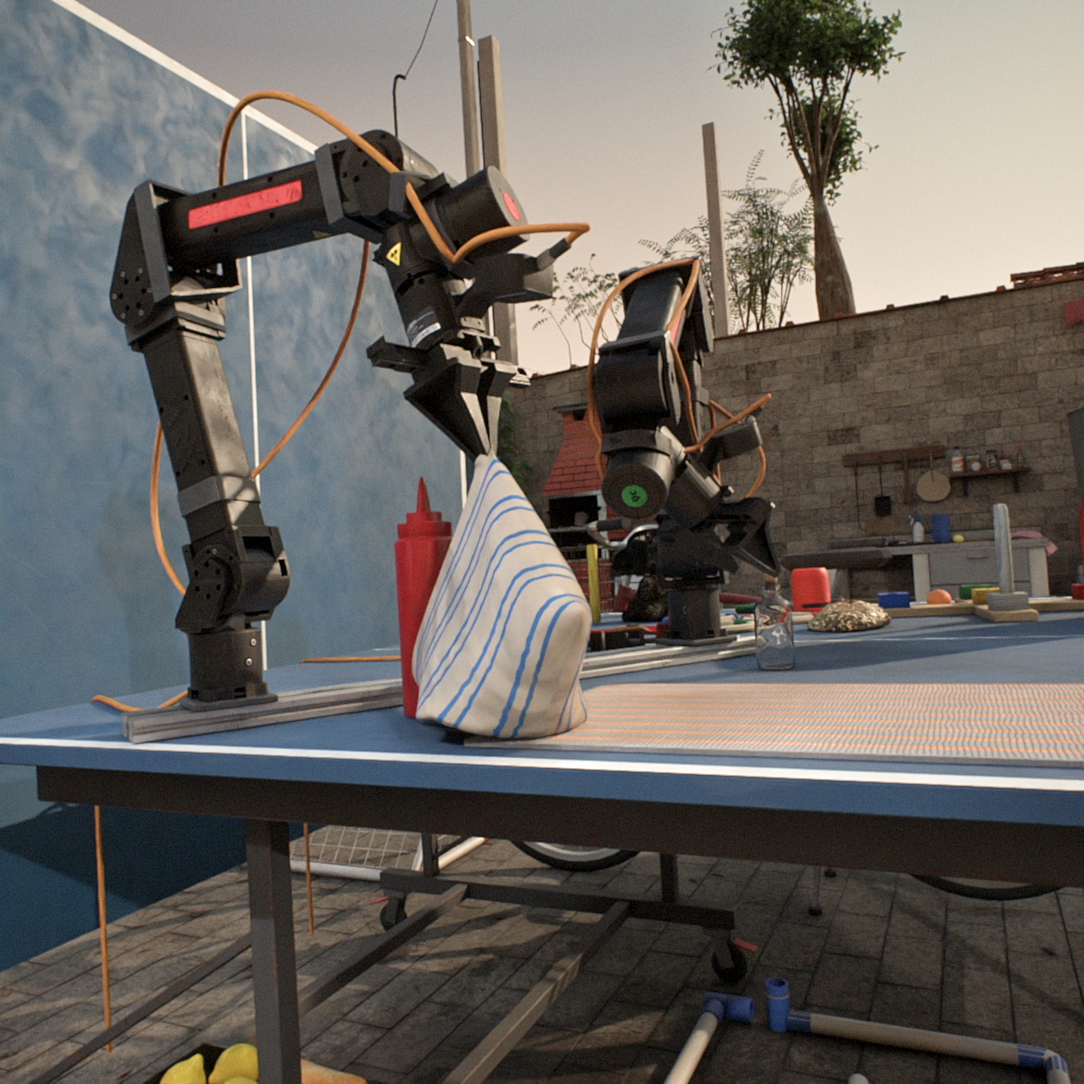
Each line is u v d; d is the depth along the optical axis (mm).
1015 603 1347
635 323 927
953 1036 1565
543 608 560
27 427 1250
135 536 1403
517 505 641
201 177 1565
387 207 697
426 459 2175
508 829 676
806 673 914
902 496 6892
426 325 688
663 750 582
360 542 1922
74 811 1284
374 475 1980
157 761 707
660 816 626
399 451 2072
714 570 1062
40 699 1246
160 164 1485
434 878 2170
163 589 1446
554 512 7687
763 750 556
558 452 8124
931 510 6807
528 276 646
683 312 1010
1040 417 6499
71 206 1330
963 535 6692
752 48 8163
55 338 1295
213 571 763
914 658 980
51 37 1314
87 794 872
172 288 800
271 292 1710
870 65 7892
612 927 1856
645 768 544
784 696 757
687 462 898
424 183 729
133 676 1386
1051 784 455
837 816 576
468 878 2152
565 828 657
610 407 861
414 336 695
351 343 1929
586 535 7921
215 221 782
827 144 8207
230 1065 1267
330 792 747
